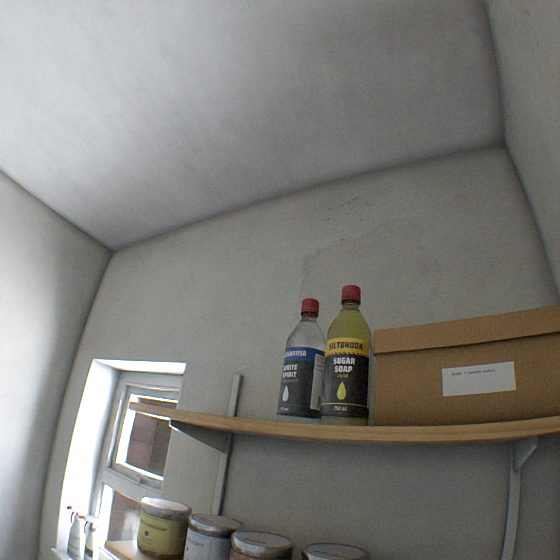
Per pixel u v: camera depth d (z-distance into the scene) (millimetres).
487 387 342
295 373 560
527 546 335
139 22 554
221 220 1128
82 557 790
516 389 321
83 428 1049
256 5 524
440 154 792
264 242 965
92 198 1128
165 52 626
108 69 660
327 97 705
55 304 1185
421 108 685
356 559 367
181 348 928
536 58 327
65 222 1261
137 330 1078
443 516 438
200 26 569
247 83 693
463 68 570
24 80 657
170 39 596
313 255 851
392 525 470
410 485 494
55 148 902
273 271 893
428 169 798
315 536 519
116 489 983
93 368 1141
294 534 538
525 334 338
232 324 875
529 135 492
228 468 676
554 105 332
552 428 271
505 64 481
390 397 403
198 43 606
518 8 298
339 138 806
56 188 1086
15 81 654
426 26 509
